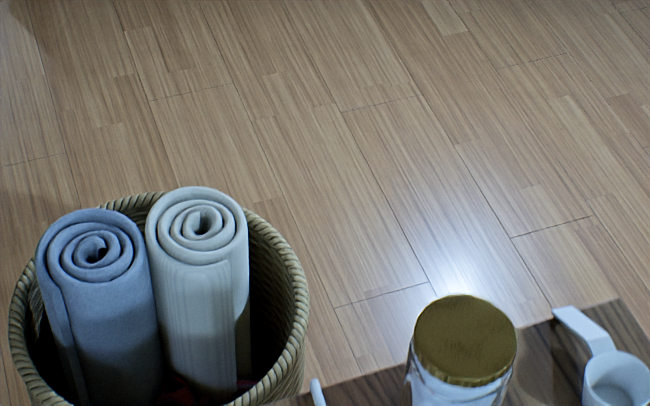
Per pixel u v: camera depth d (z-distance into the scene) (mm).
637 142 2224
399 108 2259
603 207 2093
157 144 2150
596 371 922
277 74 2313
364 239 2006
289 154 2149
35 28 2378
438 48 2401
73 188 2058
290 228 2016
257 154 2145
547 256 2000
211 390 1633
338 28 2432
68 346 1471
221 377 1611
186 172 2101
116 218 1448
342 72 2328
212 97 2253
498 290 1940
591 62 2394
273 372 1388
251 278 1690
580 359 958
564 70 2370
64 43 2348
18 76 2268
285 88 2284
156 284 1474
